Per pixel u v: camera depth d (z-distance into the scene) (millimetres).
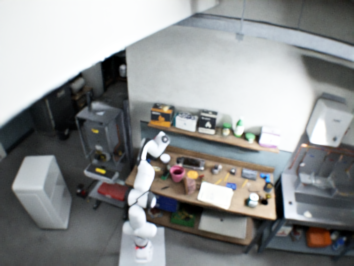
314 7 1361
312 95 1742
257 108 1967
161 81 2084
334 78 1599
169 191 2058
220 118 2134
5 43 142
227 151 2332
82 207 2747
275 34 745
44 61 192
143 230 1513
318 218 1786
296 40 732
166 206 2167
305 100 1787
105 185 2675
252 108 1981
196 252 2365
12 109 166
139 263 1622
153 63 2000
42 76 195
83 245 2297
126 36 347
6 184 2844
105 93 5513
